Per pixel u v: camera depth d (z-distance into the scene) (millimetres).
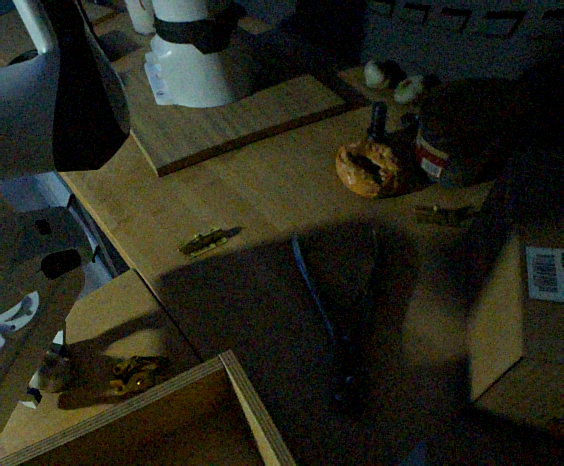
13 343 408
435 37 483
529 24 414
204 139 595
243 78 603
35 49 949
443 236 432
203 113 625
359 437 373
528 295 264
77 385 493
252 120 587
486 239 350
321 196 511
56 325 461
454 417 347
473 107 394
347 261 459
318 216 499
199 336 475
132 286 533
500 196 331
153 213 579
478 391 311
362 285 441
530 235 283
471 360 343
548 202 291
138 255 553
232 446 393
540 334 250
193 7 501
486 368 303
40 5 259
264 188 544
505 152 454
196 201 567
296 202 518
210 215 548
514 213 297
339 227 482
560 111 424
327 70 629
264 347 446
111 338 508
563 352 241
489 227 347
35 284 359
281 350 439
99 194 628
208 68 580
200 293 500
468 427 338
